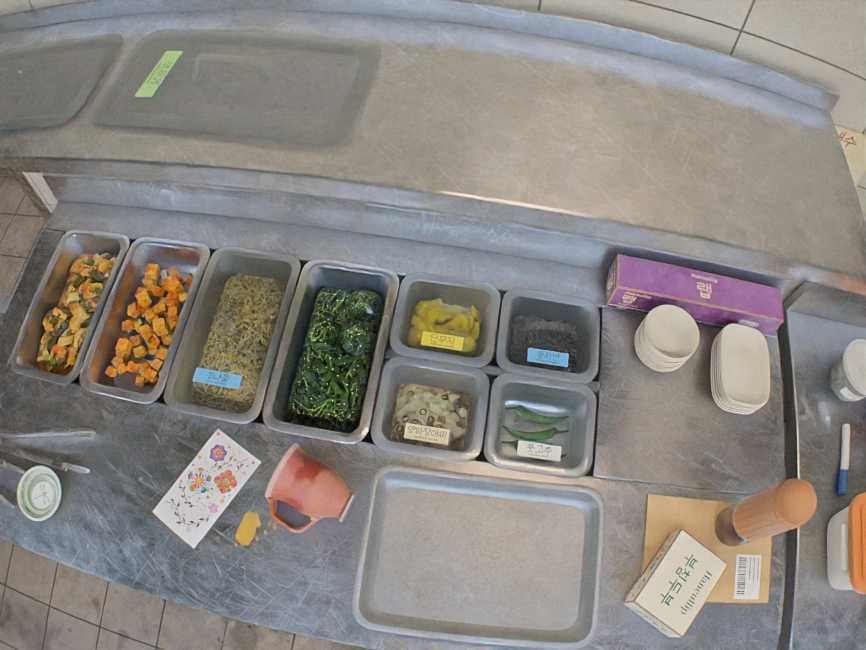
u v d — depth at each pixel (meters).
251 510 0.907
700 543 0.841
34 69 0.670
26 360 1.031
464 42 0.671
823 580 0.855
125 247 1.105
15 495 0.893
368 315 1.092
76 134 0.609
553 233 1.030
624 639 0.830
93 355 1.008
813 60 0.612
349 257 1.104
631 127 0.619
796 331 1.060
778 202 0.584
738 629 0.828
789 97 0.664
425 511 0.911
